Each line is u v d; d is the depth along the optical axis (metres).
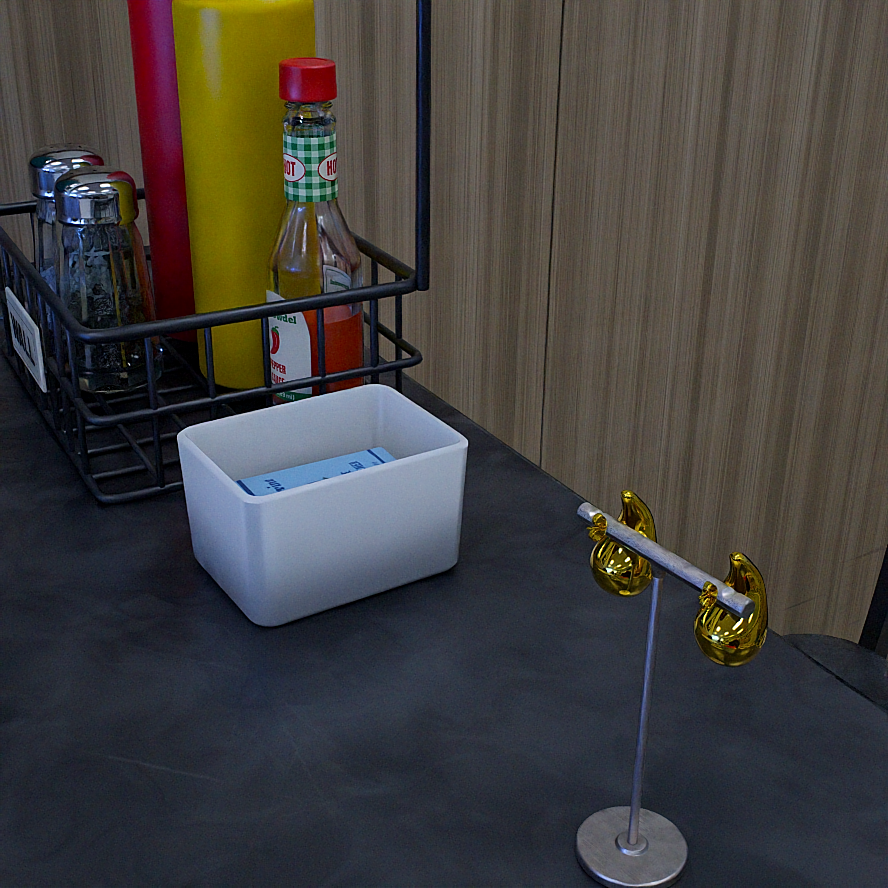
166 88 0.593
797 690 0.410
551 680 0.413
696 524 1.243
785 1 1.048
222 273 0.571
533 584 0.465
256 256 0.565
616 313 1.085
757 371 1.203
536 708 0.400
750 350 1.187
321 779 0.369
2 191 0.788
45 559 0.477
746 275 1.147
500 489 0.531
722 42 1.031
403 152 0.921
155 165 0.614
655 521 1.211
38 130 0.785
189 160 0.559
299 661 0.421
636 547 0.307
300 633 0.435
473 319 1.010
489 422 1.059
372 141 0.905
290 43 0.534
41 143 0.789
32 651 0.424
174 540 0.490
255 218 0.558
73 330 0.485
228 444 0.469
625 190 1.038
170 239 0.627
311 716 0.395
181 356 0.637
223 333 0.584
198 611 0.447
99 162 0.604
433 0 0.887
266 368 0.521
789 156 1.117
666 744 0.385
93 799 0.361
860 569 1.414
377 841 0.347
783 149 1.110
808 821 0.356
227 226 0.560
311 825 0.352
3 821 0.353
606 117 1.001
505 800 0.362
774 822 0.356
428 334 0.993
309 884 0.333
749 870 0.339
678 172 1.060
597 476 1.148
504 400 1.058
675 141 1.045
